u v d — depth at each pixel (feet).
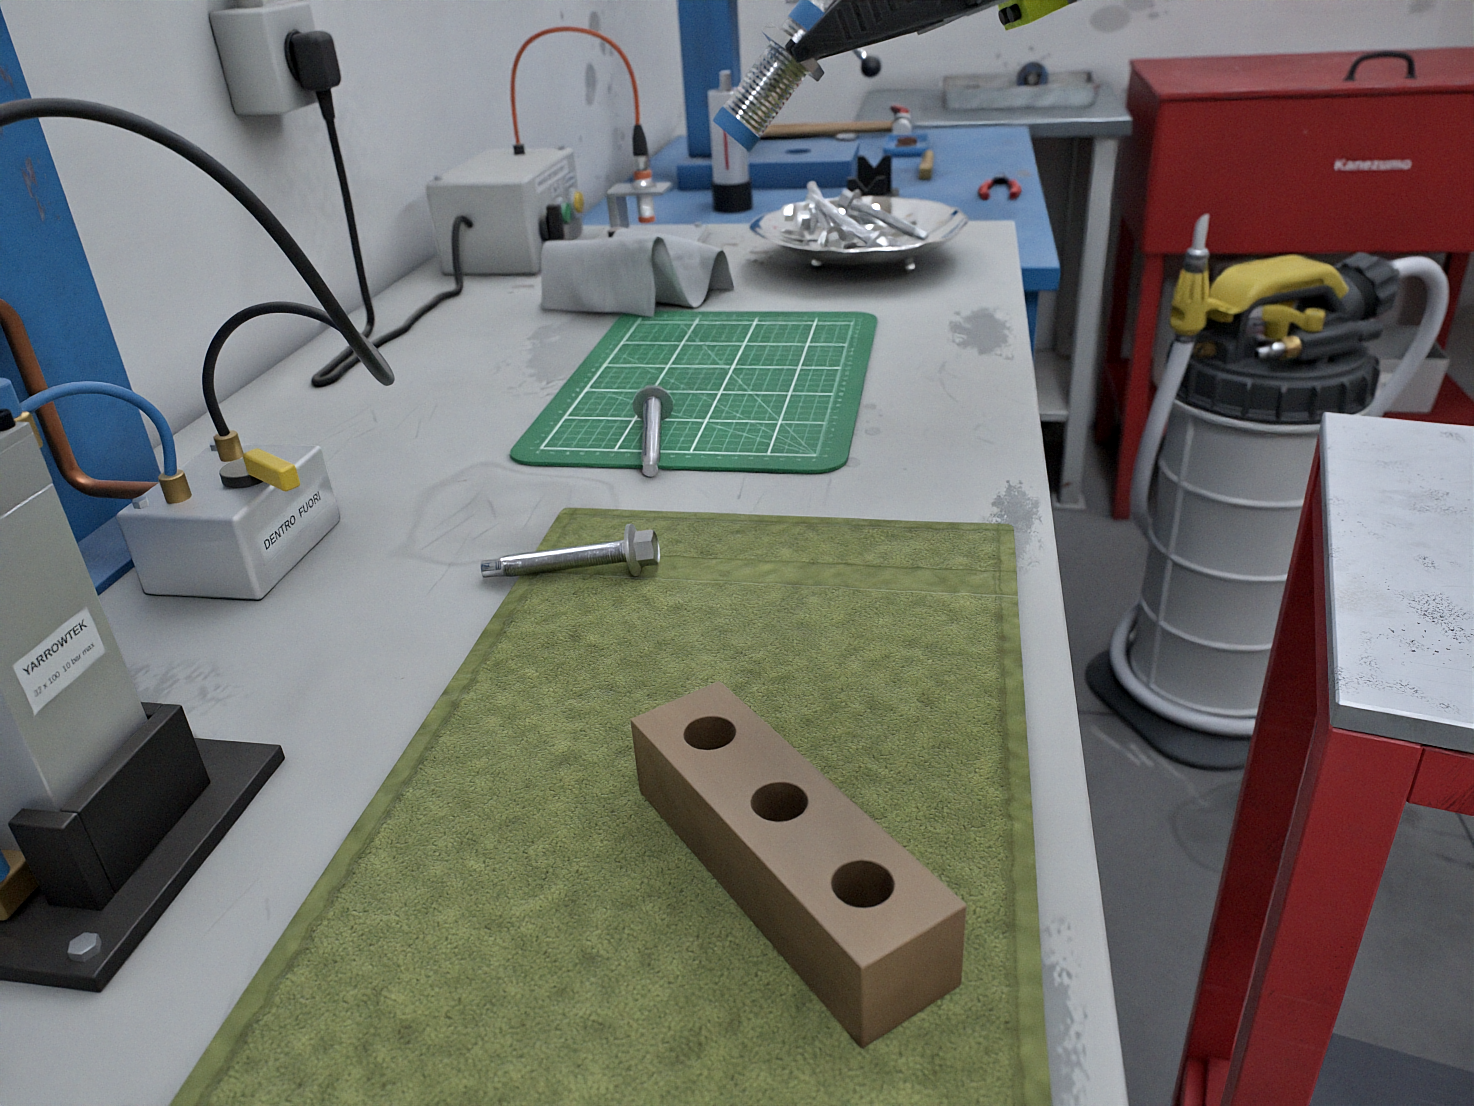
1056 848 1.341
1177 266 8.581
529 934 1.255
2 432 1.185
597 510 2.130
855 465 2.271
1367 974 4.606
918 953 1.089
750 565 1.923
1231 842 3.175
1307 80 6.586
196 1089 1.108
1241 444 5.099
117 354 2.207
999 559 1.895
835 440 2.356
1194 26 7.768
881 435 2.390
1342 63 7.072
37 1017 1.212
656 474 2.287
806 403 2.537
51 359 2.046
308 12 2.886
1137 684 6.013
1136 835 5.345
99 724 1.327
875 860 1.160
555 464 2.343
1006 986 1.160
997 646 1.680
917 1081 1.073
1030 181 5.491
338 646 1.804
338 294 3.356
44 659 1.240
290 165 3.088
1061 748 1.495
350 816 1.458
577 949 1.233
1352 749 1.732
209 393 2.000
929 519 2.059
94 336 2.146
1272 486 5.138
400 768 1.514
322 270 3.265
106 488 2.044
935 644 1.694
